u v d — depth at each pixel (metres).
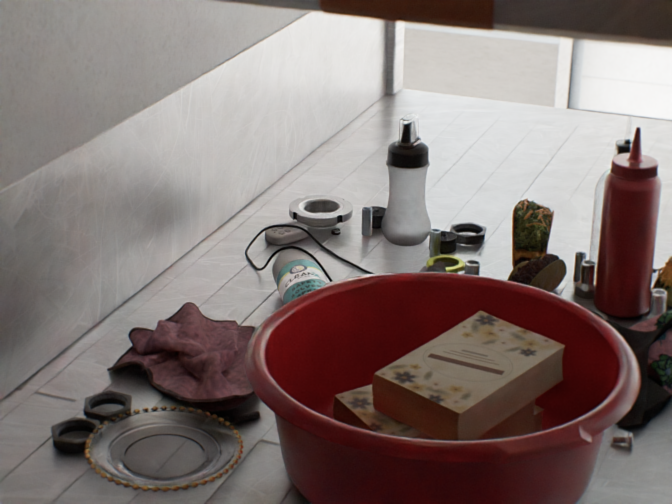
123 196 1.846
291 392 1.567
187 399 1.617
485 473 1.338
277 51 2.231
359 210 2.199
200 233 2.074
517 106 2.681
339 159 2.409
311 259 1.891
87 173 1.754
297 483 1.452
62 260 1.731
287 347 1.555
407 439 1.312
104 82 1.767
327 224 2.112
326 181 2.313
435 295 1.647
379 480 1.356
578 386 1.565
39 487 1.494
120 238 1.856
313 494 1.427
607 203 1.821
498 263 2.024
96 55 1.740
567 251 2.065
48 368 1.728
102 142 1.776
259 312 1.872
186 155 1.994
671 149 2.469
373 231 2.125
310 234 2.081
